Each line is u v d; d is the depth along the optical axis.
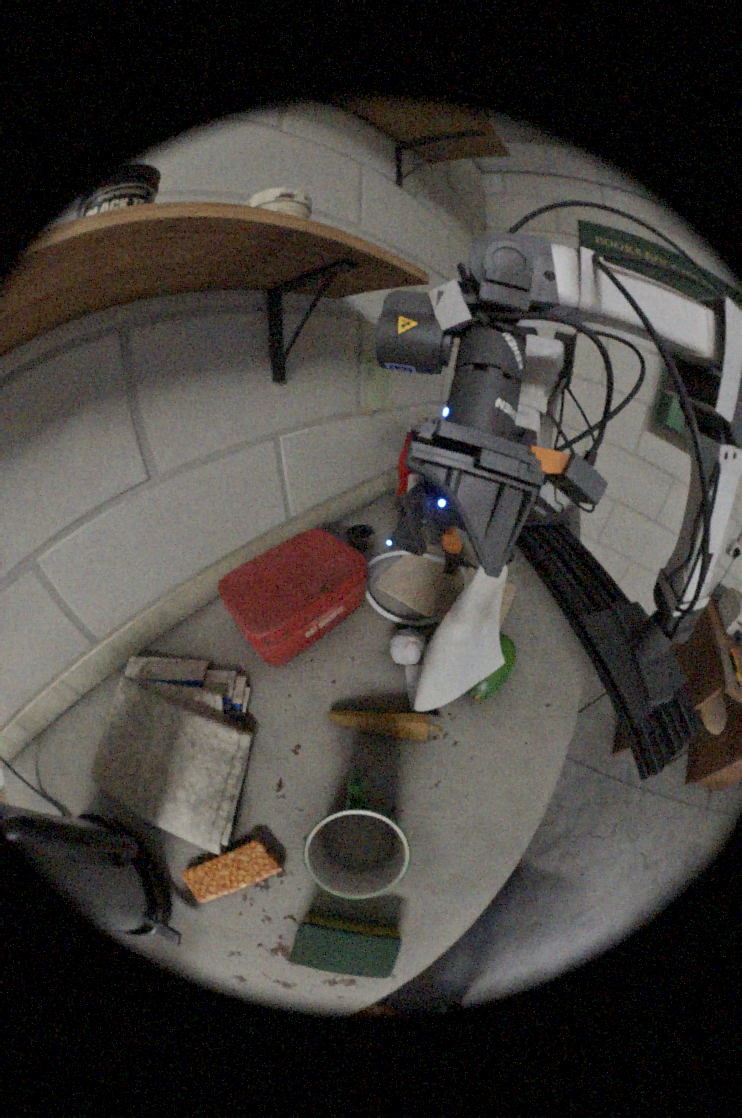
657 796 0.421
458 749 0.251
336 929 0.073
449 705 0.296
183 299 0.189
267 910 0.090
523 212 0.341
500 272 0.096
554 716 0.265
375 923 0.089
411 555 0.522
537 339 0.266
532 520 0.560
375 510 0.661
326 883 0.094
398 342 0.164
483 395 0.154
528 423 0.278
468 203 0.358
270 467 0.449
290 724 0.274
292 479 0.501
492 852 0.146
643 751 0.170
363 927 0.081
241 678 0.309
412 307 0.150
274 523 0.513
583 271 0.071
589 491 0.160
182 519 0.352
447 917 0.088
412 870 0.142
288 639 0.318
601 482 0.156
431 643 0.265
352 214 0.242
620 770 0.647
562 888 0.287
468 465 0.170
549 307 0.118
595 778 0.669
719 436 0.077
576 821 0.538
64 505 0.188
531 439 0.276
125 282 0.091
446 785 0.218
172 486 0.318
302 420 0.456
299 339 0.361
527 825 0.162
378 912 0.101
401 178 0.195
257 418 0.383
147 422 0.248
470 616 0.227
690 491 0.145
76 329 0.101
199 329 0.234
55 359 0.099
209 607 0.409
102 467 0.219
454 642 0.237
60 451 0.160
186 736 0.216
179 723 0.226
